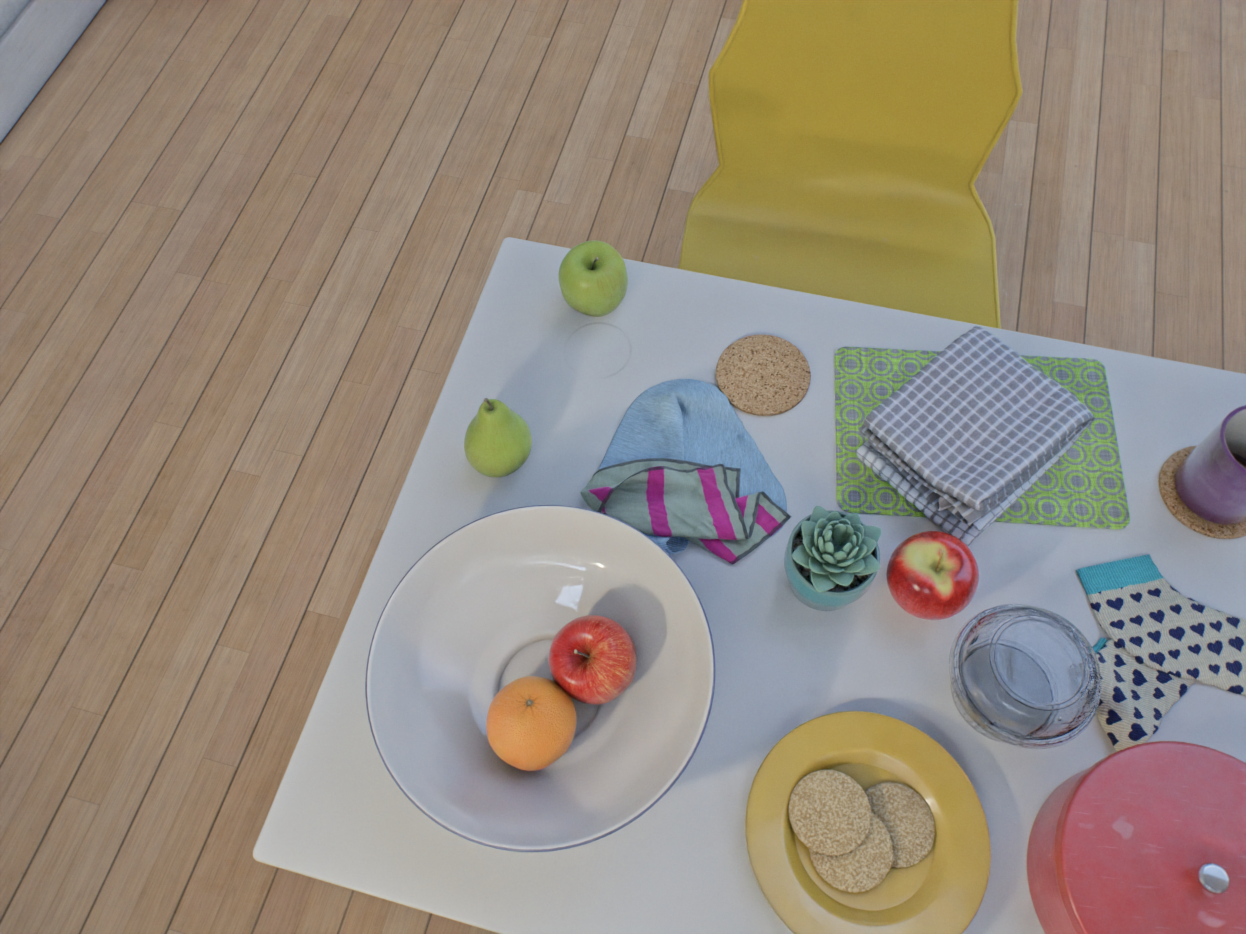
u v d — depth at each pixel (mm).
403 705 826
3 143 2264
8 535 1800
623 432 1001
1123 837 728
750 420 1005
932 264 1439
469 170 2174
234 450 1866
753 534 943
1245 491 865
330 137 2236
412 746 809
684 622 841
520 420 947
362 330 1984
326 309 2012
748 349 1038
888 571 882
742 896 800
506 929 795
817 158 1468
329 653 1674
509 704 796
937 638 893
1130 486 956
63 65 2378
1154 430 983
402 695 829
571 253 1029
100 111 2301
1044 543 932
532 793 810
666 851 818
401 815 839
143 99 2315
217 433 1884
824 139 1447
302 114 2273
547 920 797
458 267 2050
